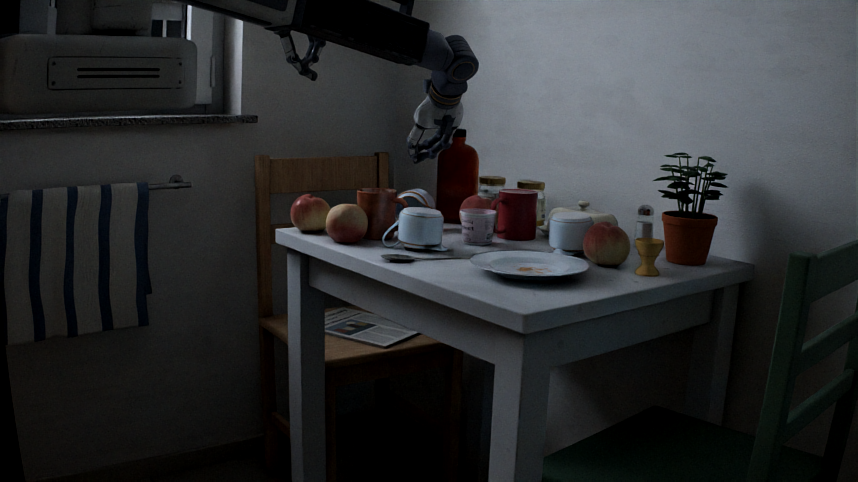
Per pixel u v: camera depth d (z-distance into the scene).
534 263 1.386
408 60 1.297
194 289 2.061
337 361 1.747
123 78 0.881
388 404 2.289
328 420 1.773
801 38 1.347
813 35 1.326
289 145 2.172
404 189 2.367
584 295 1.197
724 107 1.498
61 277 1.735
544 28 1.865
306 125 2.194
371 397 2.479
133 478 2.002
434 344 1.890
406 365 1.875
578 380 1.868
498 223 1.655
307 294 1.655
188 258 2.038
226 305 2.126
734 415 1.526
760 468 0.958
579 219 1.465
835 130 1.313
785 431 0.982
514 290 1.216
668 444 1.340
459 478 2.150
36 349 1.810
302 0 1.124
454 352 1.944
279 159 2.023
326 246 1.506
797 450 1.296
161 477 2.044
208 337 2.106
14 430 1.010
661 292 1.276
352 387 2.428
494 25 2.001
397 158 2.383
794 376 0.938
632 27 1.658
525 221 1.625
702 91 1.535
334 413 1.779
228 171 2.072
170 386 2.054
